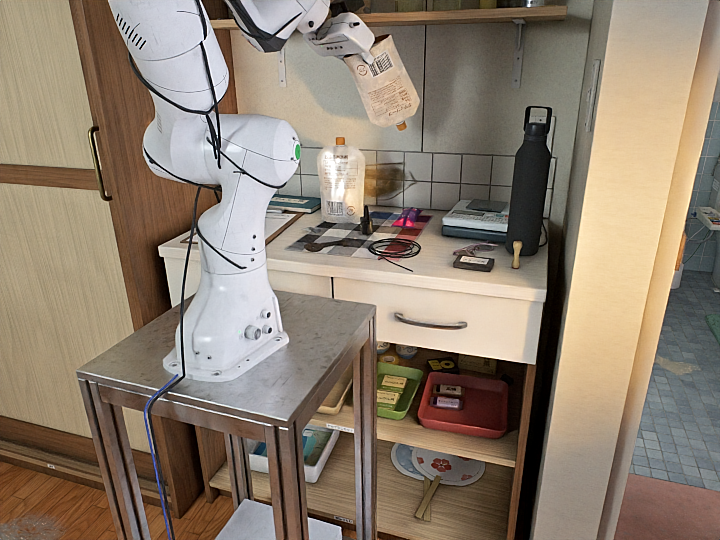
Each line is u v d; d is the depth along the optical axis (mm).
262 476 1621
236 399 788
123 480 950
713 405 2050
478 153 1459
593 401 1012
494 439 1297
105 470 942
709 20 778
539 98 1361
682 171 859
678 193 872
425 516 1465
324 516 1498
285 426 747
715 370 2272
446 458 1672
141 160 1268
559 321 1191
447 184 1509
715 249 3144
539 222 1160
